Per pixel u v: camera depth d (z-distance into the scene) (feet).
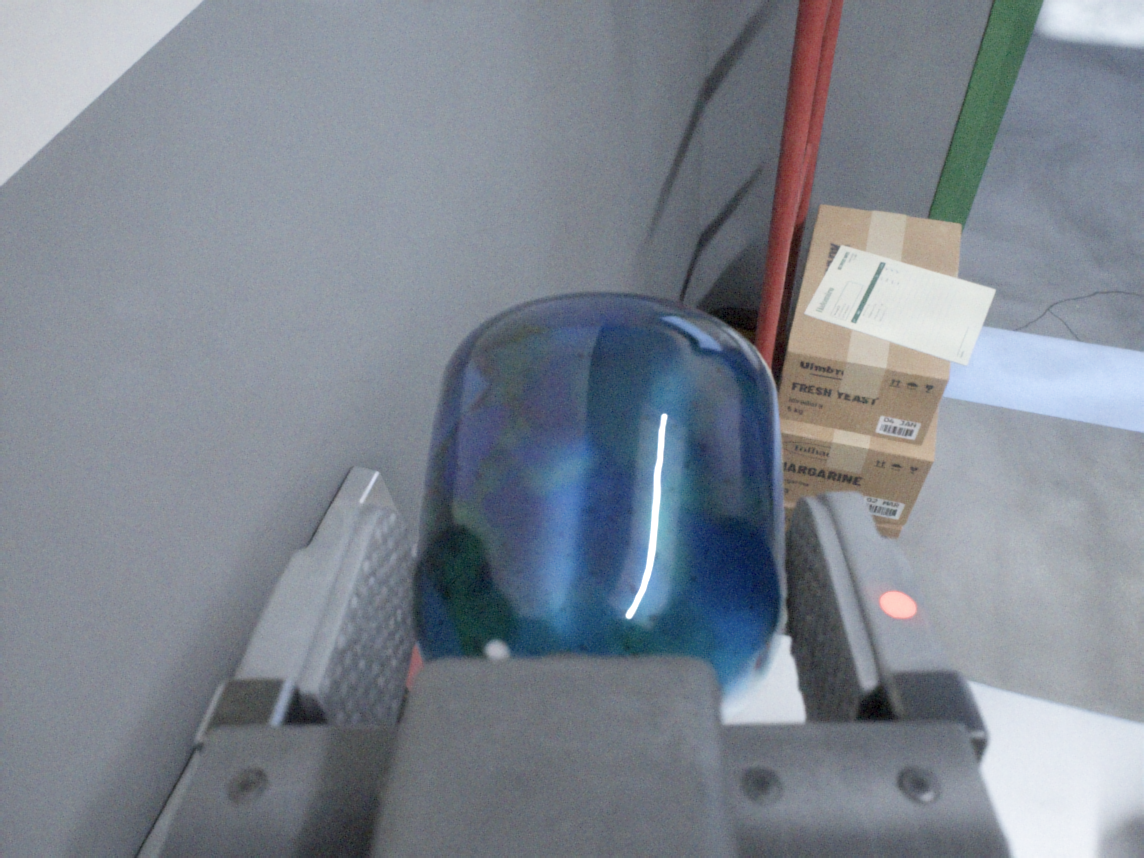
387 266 1.585
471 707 0.274
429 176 1.674
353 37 1.335
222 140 1.101
